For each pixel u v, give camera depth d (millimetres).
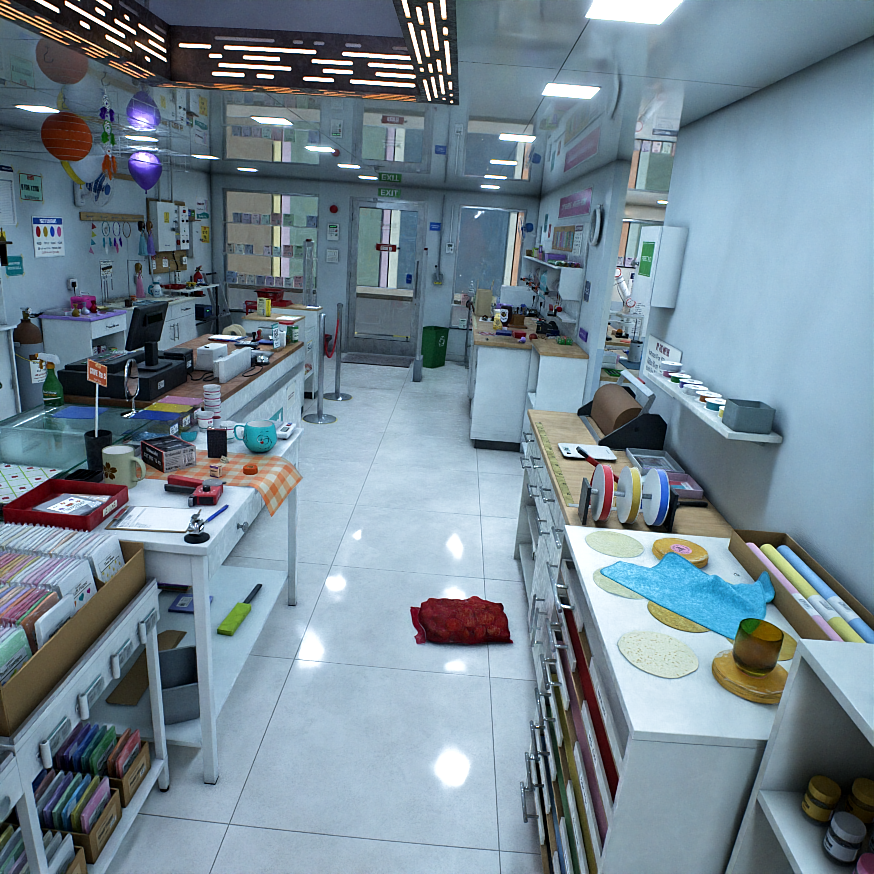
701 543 1763
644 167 4487
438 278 8662
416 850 1849
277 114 3463
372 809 1975
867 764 1007
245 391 3392
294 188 8492
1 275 4296
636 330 8855
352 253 8744
